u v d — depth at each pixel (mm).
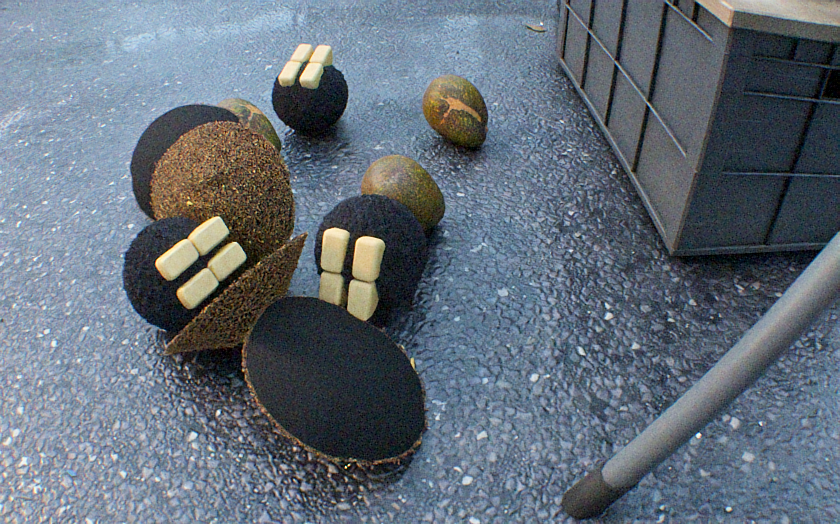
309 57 751
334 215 519
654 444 350
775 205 565
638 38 644
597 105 807
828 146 518
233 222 540
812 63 452
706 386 324
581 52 851
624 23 679
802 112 492
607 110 760
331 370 448
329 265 504
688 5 511
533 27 1092
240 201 534
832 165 534
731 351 317
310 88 726
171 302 474
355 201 524
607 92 765
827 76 460
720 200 557
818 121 499
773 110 491
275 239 559
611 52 733
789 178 541
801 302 277
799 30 420
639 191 669
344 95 759
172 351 457
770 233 585
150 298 470
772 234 583
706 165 522
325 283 510
